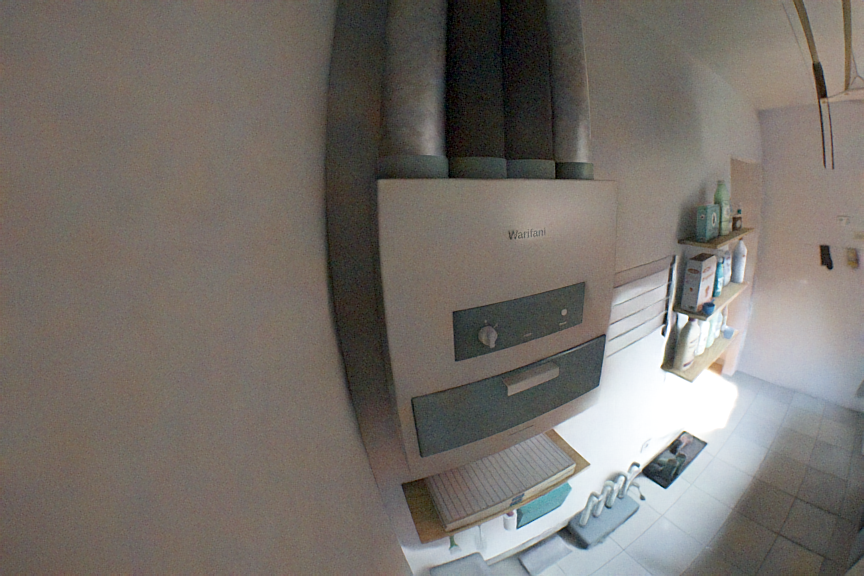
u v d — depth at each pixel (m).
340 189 0.554
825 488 0.515
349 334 0.564
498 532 0.785
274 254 0.156
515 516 0.718
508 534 0.812
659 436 1.311
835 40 0.667
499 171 0.529
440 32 0.480
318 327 0.294
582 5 0.843
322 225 0.451
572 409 0.605
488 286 0.484
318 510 0.103
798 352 1.508
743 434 1.269
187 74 0.056
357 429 0.501
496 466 0.659
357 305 0.573
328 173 0.542
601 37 0.883
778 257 1.813
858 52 0.651
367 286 0.583
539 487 0.583
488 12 0.509
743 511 0.705
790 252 1.713
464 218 0.461
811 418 1.078
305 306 0.237
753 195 1.950
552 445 0.730
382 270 0.406
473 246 0.469
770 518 0.570
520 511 0.752
